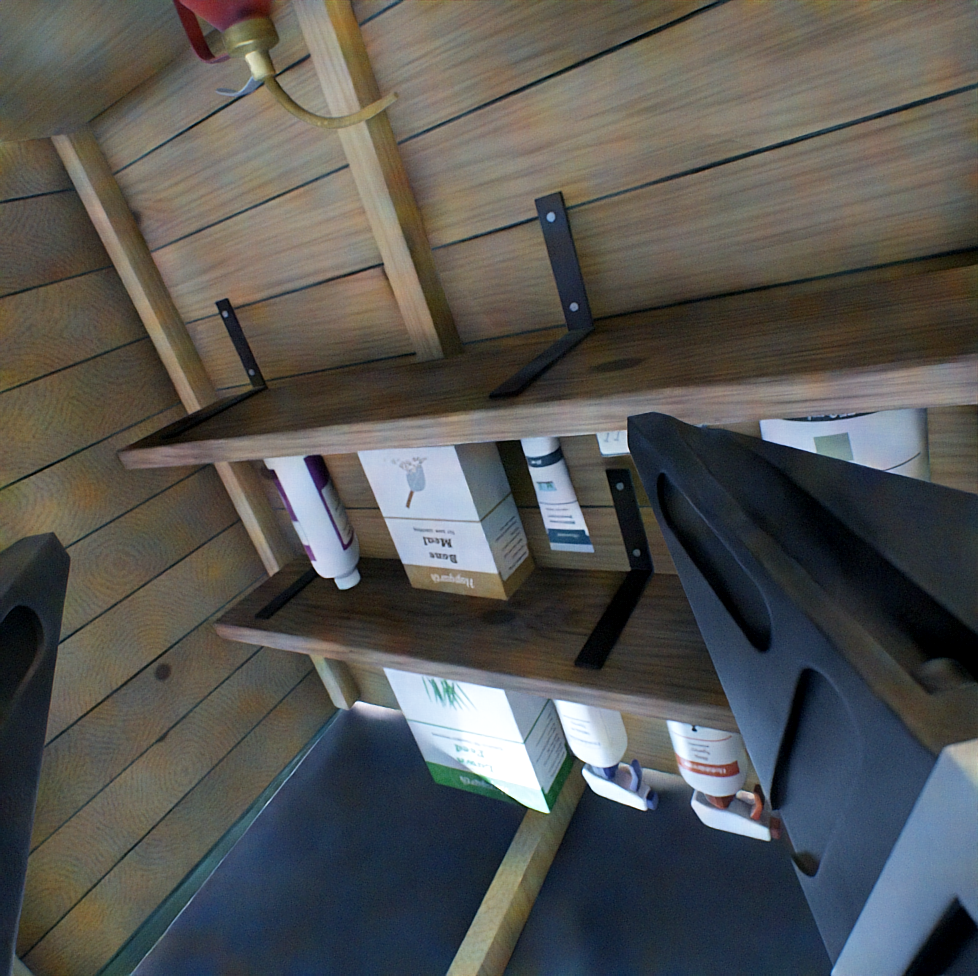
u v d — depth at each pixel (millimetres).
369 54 746
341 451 699
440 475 721
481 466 723
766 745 73
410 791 1232
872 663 53
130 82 856
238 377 1144
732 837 960
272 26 494
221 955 1082
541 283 772
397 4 710
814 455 82
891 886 54
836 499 73
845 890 62
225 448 807
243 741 1282
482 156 736
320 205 881
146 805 1131
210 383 1186
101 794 1074
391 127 775
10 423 986
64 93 814
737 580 74
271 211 929
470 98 712
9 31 611
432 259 827
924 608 60
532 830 1009
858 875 59
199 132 927
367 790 1269
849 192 582
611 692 664
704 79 597
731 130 605
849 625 57
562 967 893
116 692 1097
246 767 1286
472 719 903
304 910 1099
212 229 1005
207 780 1221
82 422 1066
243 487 1234
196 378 1165
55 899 1017
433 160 768
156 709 1149
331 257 913
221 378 1170
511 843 1003
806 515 75
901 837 51
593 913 938
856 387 416
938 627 59
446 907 1019
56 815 1021
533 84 679
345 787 1295
